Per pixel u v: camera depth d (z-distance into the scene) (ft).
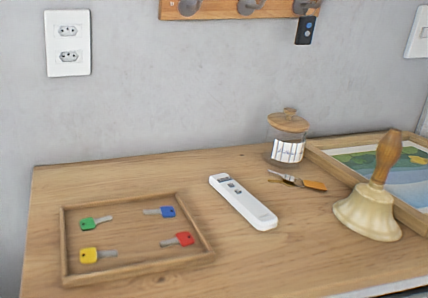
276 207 1.595
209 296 1.139
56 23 1.687
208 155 2.079
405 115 2.457
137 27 1.812
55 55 1.740
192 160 2.020
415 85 2.378
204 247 1.326
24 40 1.711
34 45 1.730
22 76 1.771
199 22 1.877
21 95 1.804
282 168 1.934
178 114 2.049
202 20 1.877
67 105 1.878
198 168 1.932
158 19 1.822
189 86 2.000
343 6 2.038
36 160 1.952
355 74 2.232
